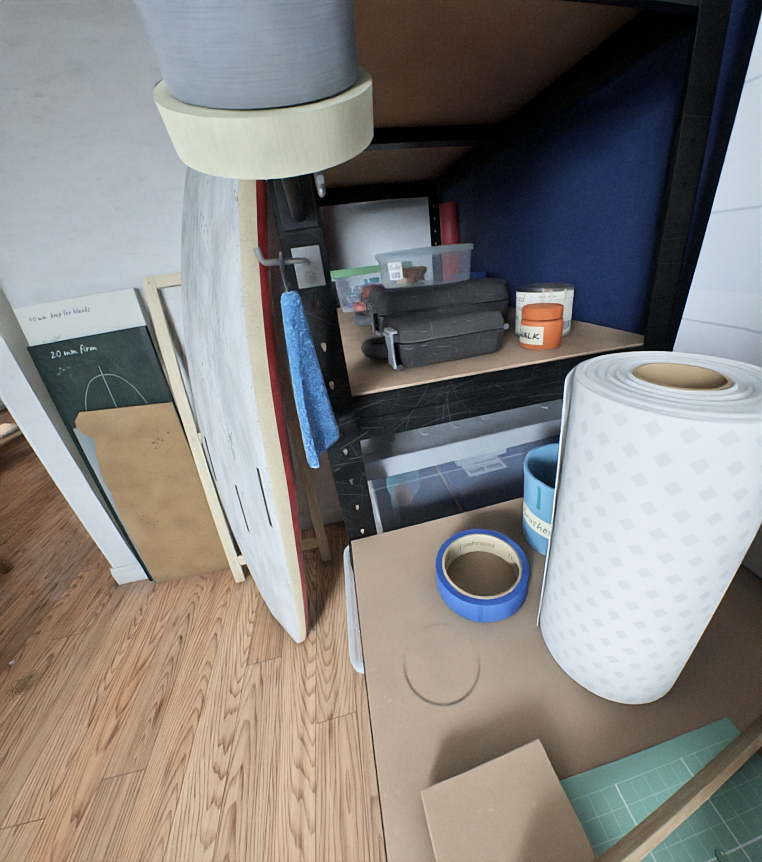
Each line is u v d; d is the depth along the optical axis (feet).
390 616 1.017
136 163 3.306
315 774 2.792
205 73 0.409
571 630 0.749
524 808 0.576
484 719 0.750
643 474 0.501
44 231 3.334
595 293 1.943
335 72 0.464
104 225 3.454
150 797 2.698
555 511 0.815
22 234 3.292
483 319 1.289
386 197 3.349
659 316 1.258
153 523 4.571
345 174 2.784
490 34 1.152
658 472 0.484
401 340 1.253
